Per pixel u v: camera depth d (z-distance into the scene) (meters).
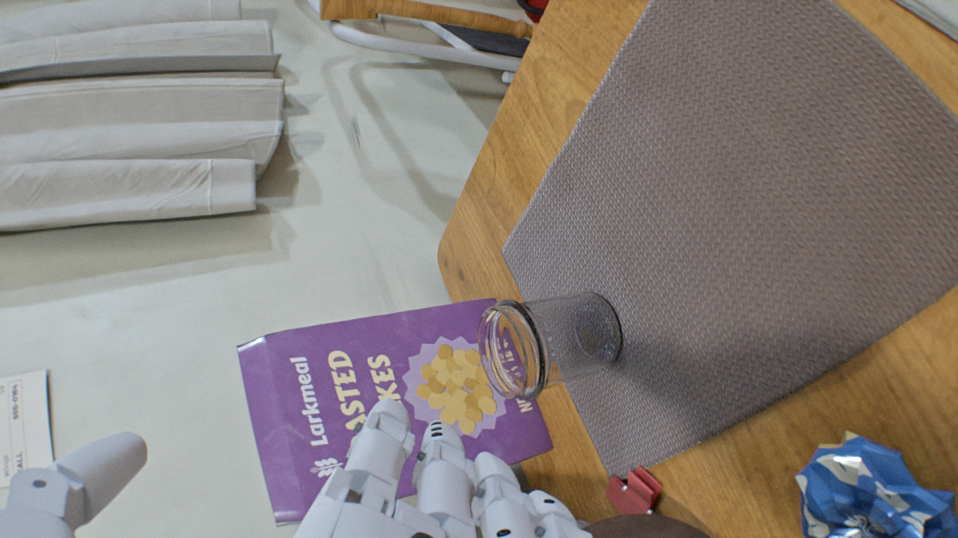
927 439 0.208
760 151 0.287
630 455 0.422
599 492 0.471
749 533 0.317
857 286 0.241
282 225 0.730
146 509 0.443
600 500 0.470
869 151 0.225
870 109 0.220
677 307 0.364
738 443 0.325
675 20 0.324
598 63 0.403
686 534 0.333
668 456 0.382
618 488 0.429
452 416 0.508
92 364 0.508
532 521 0.133
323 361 0.486
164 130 0.645
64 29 0.709
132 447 0.094
